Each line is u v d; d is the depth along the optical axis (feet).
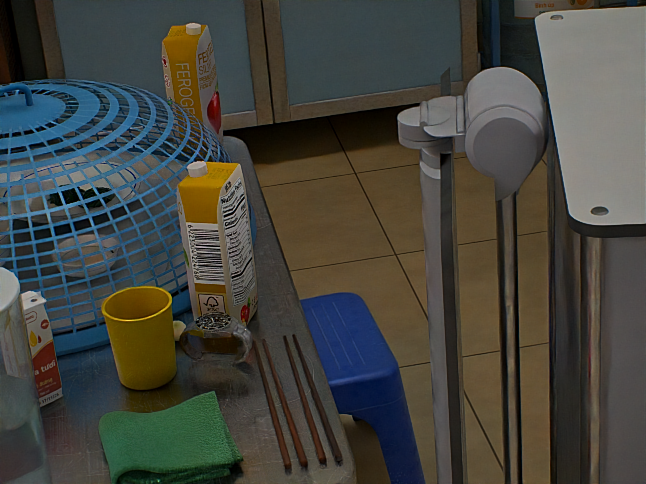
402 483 6.593
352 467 4.660
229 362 5.262
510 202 3.665
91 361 5.371
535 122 3.572
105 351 5.428
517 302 3.806
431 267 3.760
